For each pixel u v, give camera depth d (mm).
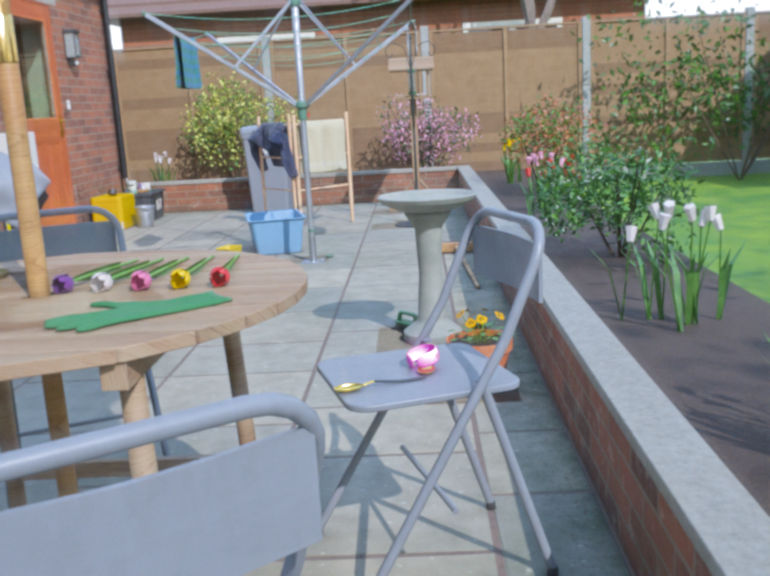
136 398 1310
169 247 7055
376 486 2436
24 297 1635
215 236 7534
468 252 6055
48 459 684
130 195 8511
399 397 1771
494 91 10220
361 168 10453
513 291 4232
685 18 9245
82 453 698
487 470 2499
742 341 2911
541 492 2347
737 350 2816
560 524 2162
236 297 1521
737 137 10249
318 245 6731
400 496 2366
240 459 789
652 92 9323
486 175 9643
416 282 5151
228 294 1551
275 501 820
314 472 846
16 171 1574
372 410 1734
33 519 693
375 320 4301
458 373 1905
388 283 5167
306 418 821
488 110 10268
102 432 712
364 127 10356
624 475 1980
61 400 1676
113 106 9235
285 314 4533
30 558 698
